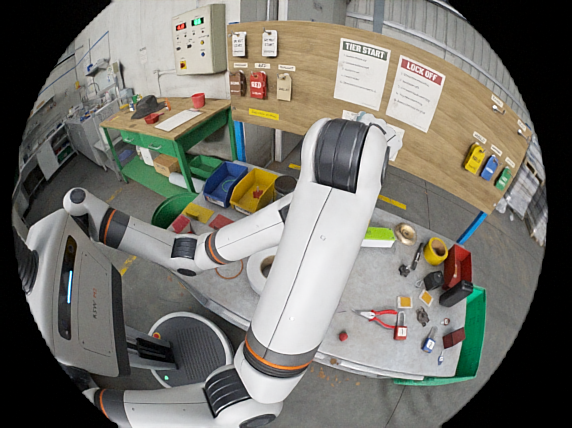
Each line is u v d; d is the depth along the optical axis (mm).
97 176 2225
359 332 496
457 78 322
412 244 689
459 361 591
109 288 322
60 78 1552
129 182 2106
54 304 129
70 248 220
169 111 1329
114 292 338
